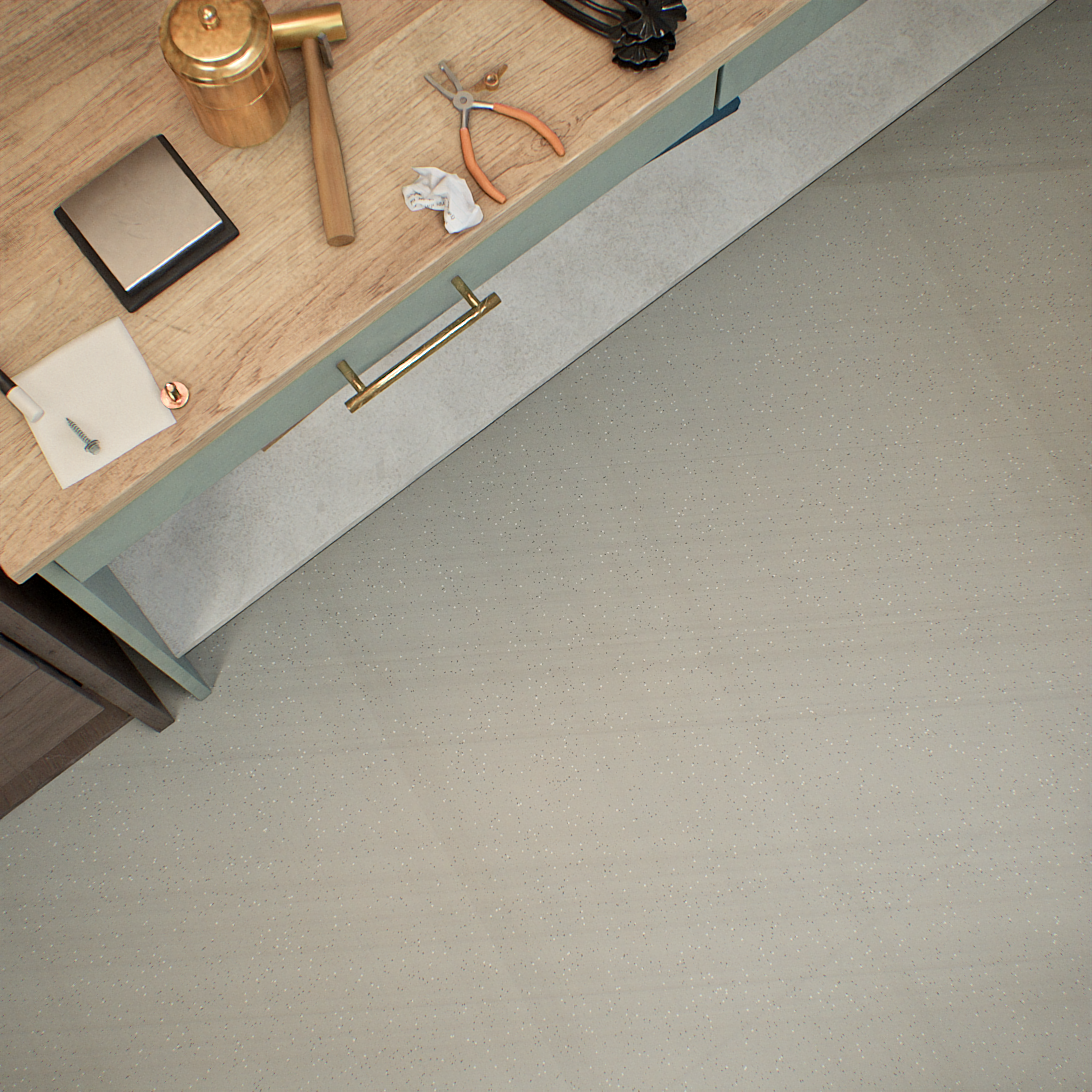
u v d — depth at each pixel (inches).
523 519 104.15
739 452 104.65
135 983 99.59
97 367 69.15
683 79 71.03
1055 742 101.10
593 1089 98.03
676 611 102.95
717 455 104.64
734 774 101.13
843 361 105.57
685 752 101.42
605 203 100.19
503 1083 98.18
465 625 103.04
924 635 102.40
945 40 101.67
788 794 100.86
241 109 67.84
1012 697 101.63
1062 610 102.51
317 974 99.49
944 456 104.36
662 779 101.16
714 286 106.60
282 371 69.02
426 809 101.10
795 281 106.56
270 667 102.81
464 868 100.44
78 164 70.81
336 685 102.54
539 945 99.56
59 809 101.51
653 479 104.45
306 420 98.16
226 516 97.23
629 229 99.87
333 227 69.04
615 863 100.32
